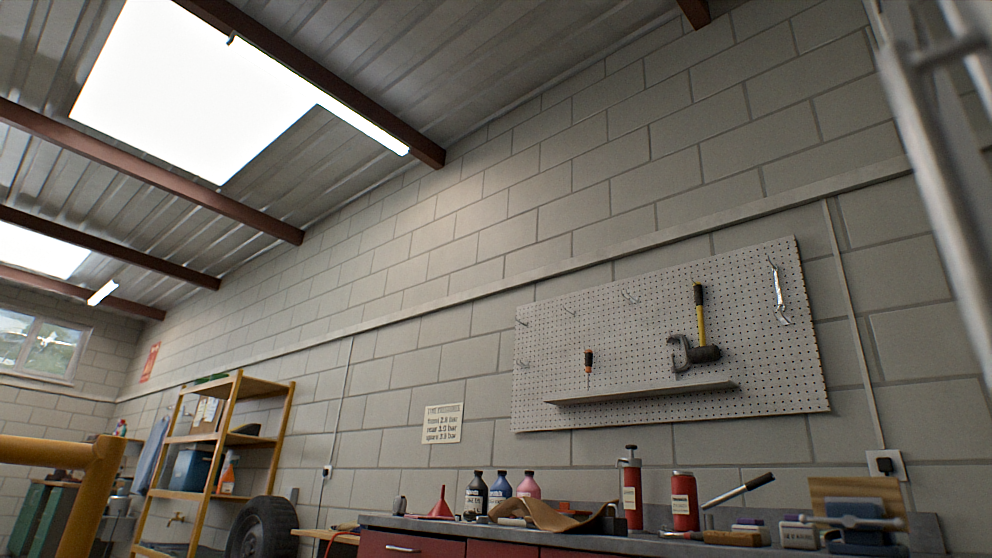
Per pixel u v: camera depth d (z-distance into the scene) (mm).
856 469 1498
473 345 2800
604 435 2086
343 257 4228
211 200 4368
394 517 1817
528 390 2401
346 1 2684
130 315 7937
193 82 3264
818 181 1838
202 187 4337
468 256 3109
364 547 1886
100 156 3822
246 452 4167
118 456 1562
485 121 3465
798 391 1651
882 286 1617
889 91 371
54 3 2784
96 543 5437
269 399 4223
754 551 1058
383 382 3237
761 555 1047
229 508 4030
